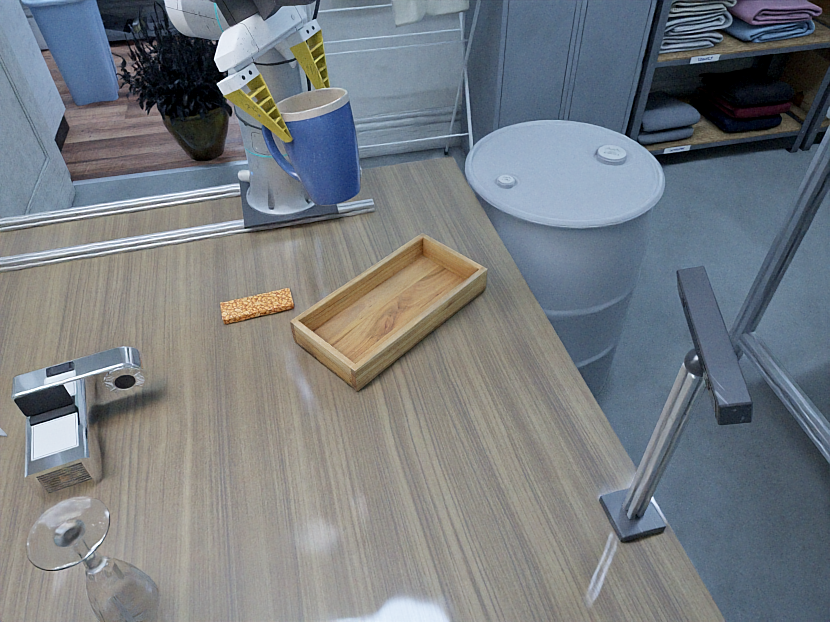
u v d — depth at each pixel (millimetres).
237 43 617
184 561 760
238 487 830
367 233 1225
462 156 2956
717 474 1730
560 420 901
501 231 1450
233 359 993
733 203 2653
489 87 2453
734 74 2912
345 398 934
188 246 1202
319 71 725
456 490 823
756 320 1778
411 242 1118
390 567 751
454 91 2853
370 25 2573
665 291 2265
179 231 1204
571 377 958
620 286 1525
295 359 991
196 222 1258
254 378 964
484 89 2519
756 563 1552
